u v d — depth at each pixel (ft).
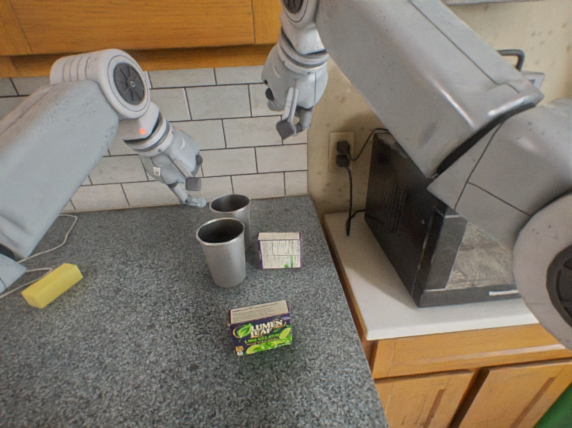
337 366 1.312
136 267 1.980
